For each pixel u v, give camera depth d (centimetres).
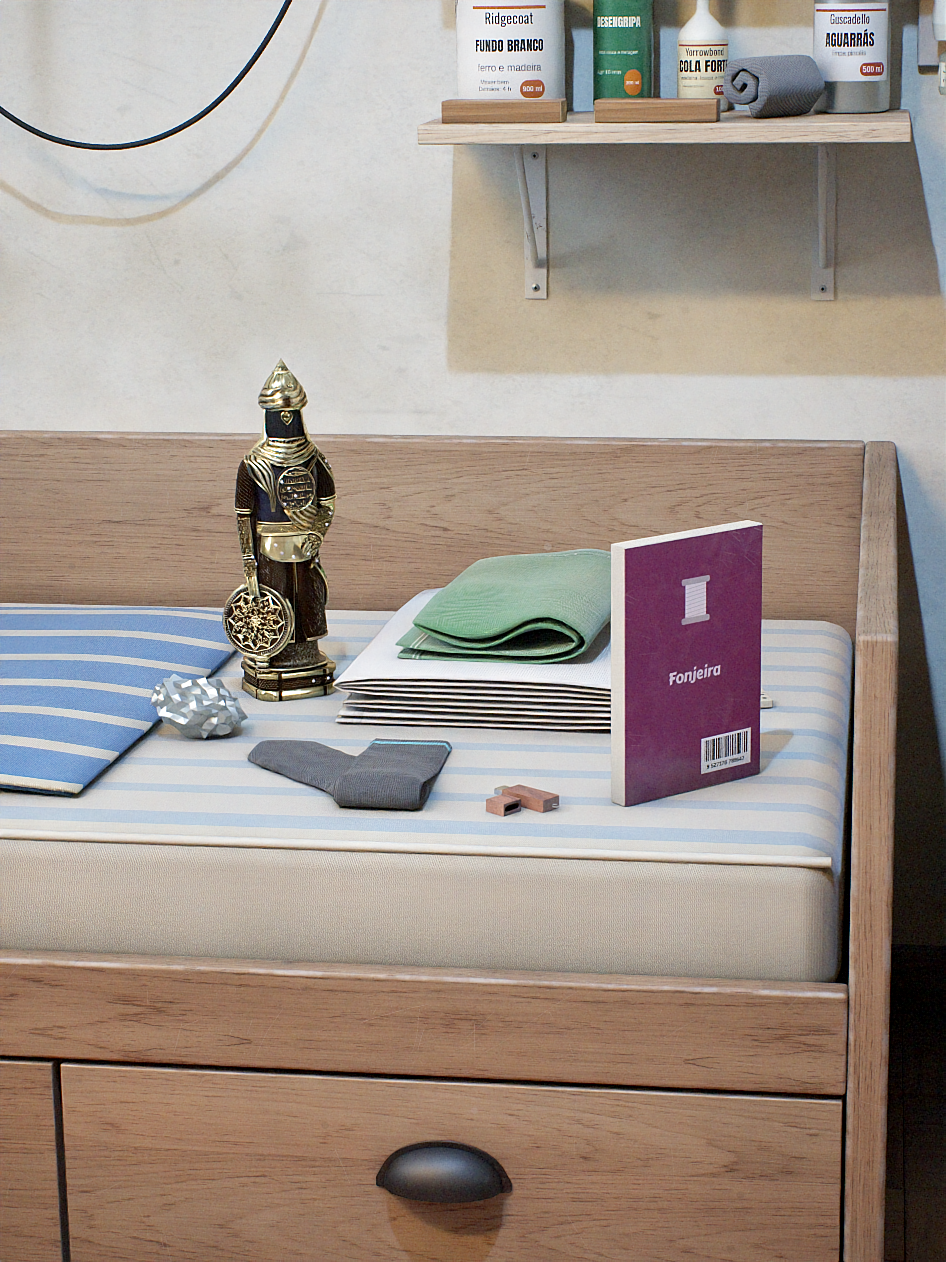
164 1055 205.9
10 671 243.4
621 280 266.7
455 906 202.7
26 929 208.4
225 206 270.9
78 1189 209.7
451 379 271.6
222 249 271.9
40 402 278.6
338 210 269.3
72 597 280.2
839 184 261.4
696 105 241.0
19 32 269.8
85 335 276.2
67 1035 206.7
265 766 218.4
